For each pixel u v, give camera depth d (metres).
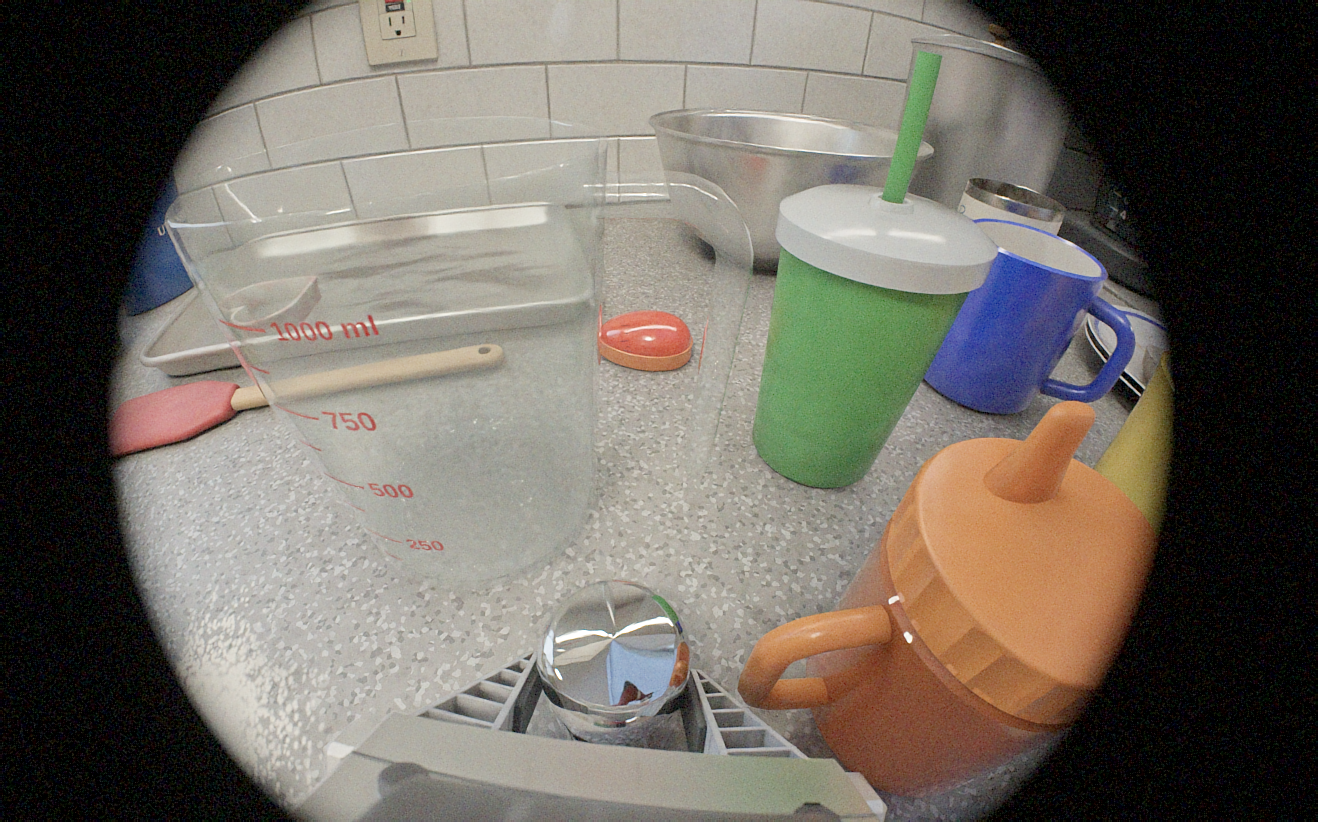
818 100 0.524
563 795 0.051
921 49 0.386
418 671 0.151
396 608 0.168
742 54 0.474
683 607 0.173
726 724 0.108
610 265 0.412
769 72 0.492
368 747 0.053
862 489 0.218
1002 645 0.071
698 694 0.118
